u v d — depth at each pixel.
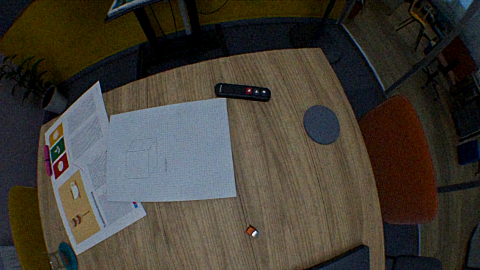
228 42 1.359
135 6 0.563
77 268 0.271
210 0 1.101
